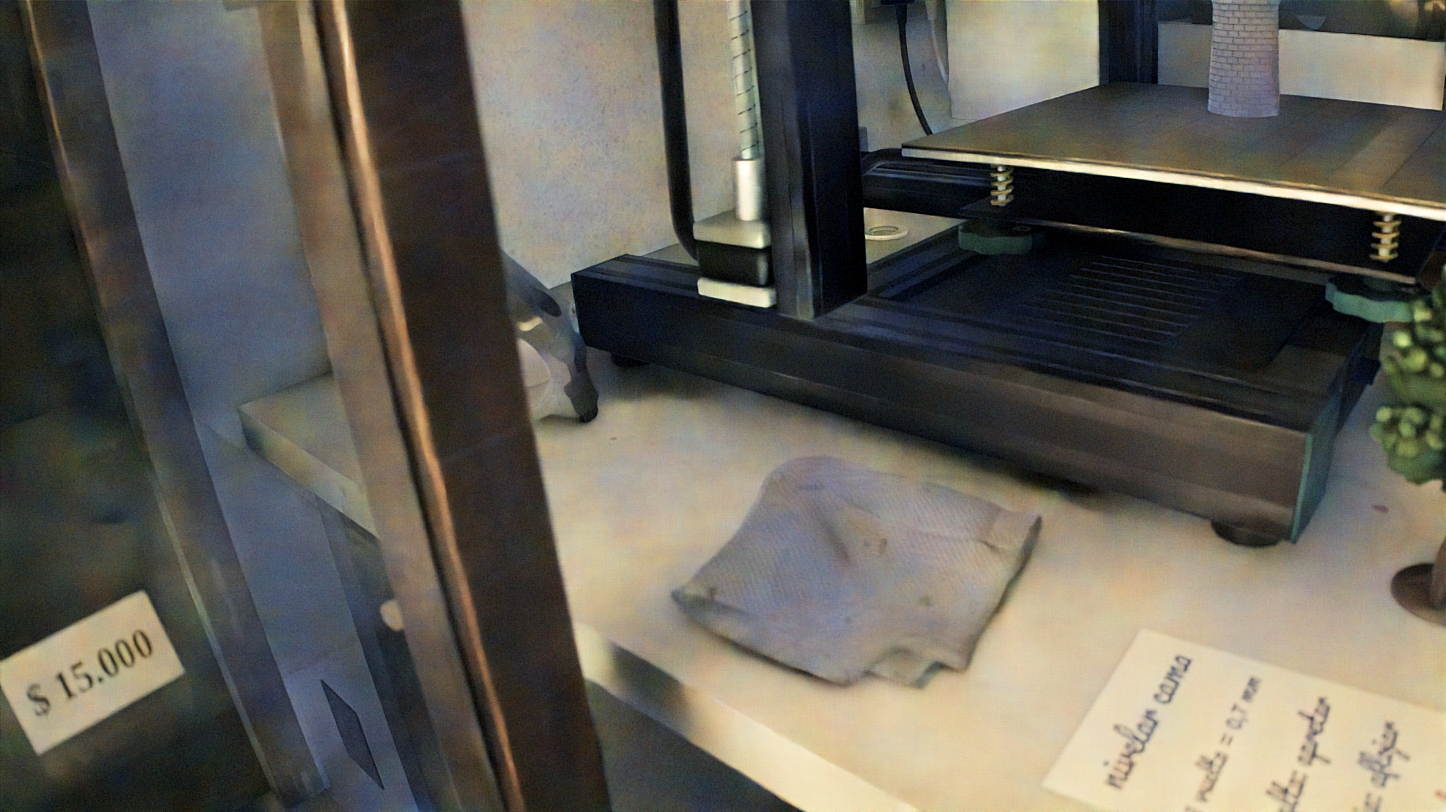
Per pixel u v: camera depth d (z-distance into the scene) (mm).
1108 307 417
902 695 286
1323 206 421
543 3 635
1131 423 338
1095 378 347
